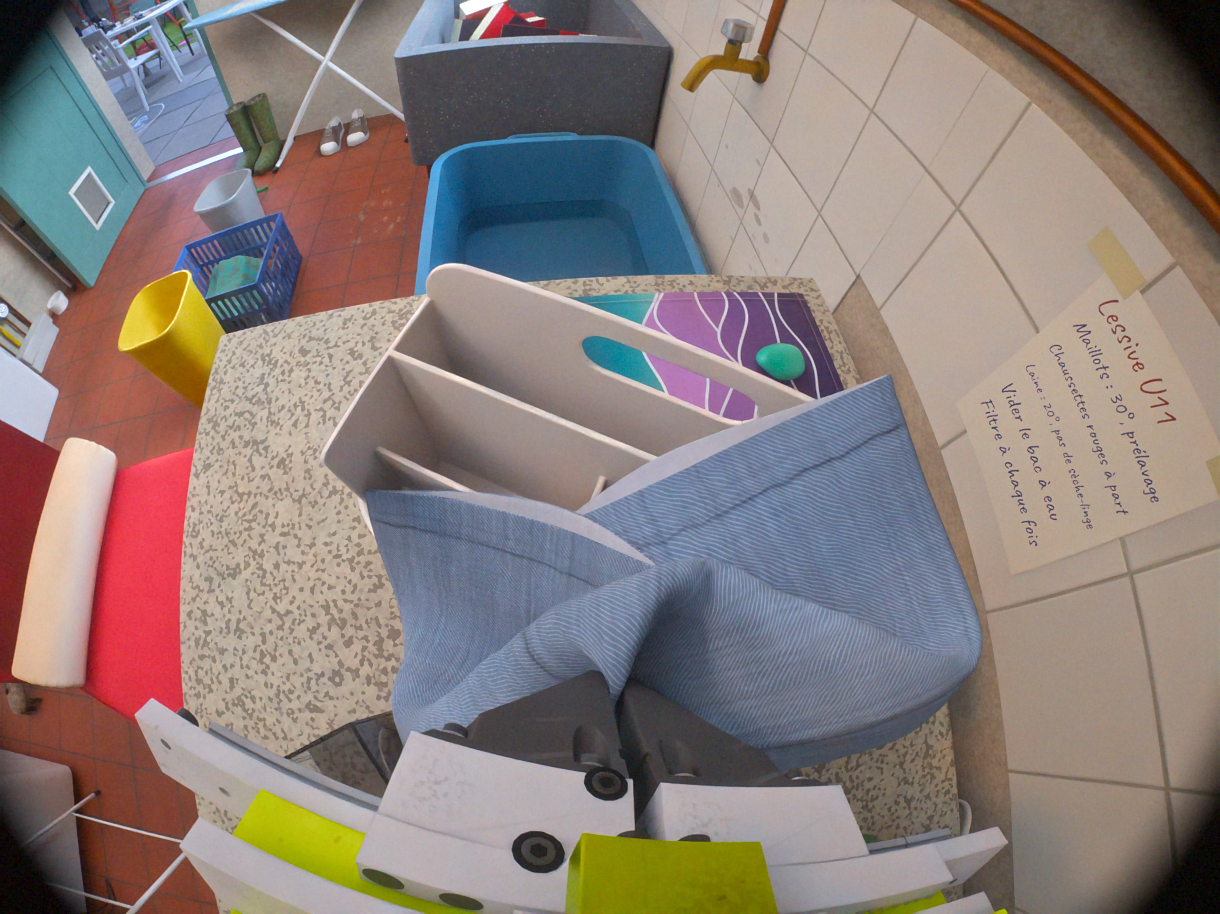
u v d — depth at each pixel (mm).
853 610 168
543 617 162
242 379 326
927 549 168
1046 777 207
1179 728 118
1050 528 240
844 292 467
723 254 757
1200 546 125
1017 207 227
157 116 2136
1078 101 149
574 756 90
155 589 654
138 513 702
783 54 440
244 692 236
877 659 138
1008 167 222
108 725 776
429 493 218
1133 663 159
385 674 259
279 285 1408
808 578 170
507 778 71
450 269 189
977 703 302
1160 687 137
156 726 54
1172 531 143
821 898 51
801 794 77
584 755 85
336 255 1528
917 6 234
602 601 145
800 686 150
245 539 278
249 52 1342
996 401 287
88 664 565
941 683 134
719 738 105
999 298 267
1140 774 134
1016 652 264
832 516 172
